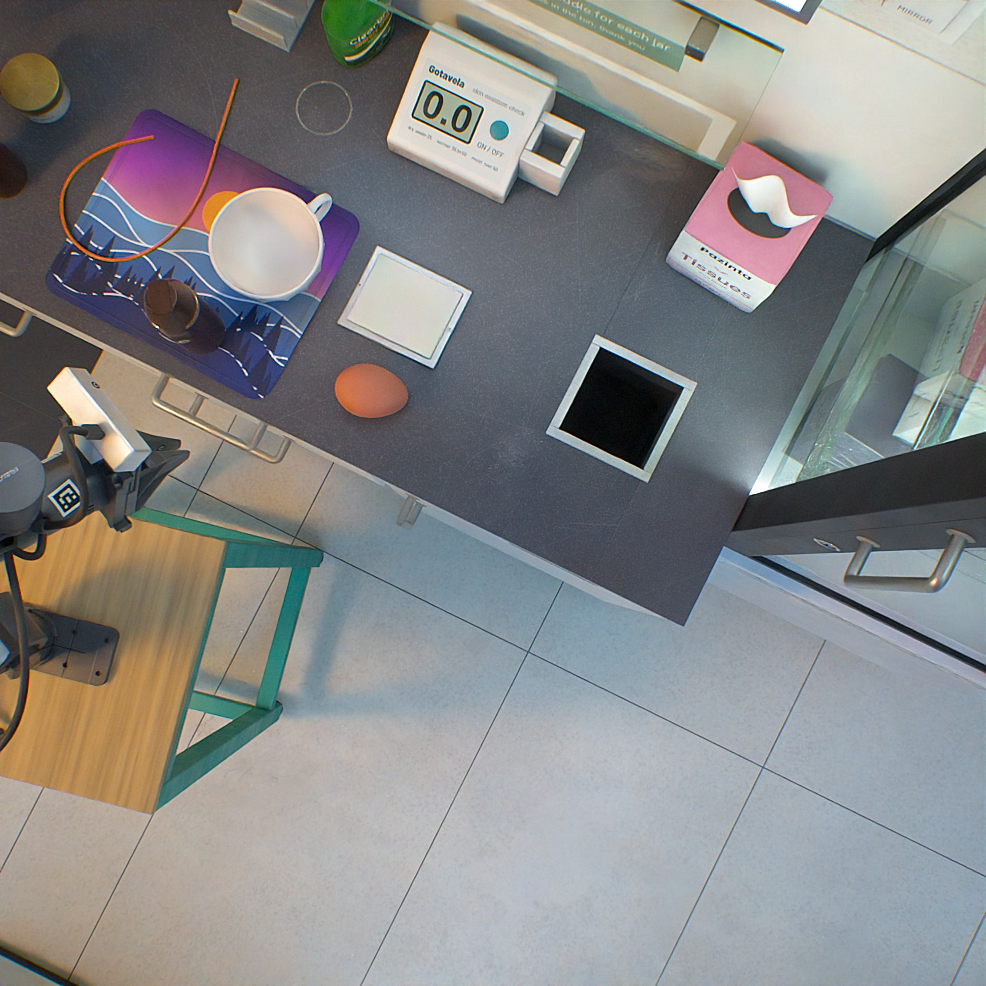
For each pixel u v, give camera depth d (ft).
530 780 7.039
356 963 6.990
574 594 7.088
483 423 4.101
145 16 4.165
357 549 7.099
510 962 6.991
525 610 7.084
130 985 6.984
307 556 6.435
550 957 6.993
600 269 4.126
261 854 7.018
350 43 3.948
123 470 2.846
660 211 4.135
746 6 3.113
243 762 7.042
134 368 7.147
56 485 2.957
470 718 7.055
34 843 7.020
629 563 4.080
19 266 4.125
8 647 3.819
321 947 6.994
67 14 4.165
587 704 7.059
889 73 3.099
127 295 4.112
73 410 2.844
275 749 7.046
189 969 6.988
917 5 2.703
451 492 4.091
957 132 3.219
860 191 3.832
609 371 6.655
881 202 3.837
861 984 6.987
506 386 4.107
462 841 7.022
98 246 4.120
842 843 7.024
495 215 4.134
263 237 4.083
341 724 7.053
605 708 7.058
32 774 4.329
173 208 4.126
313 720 7.054
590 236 4.131
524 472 4.094
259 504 7.111
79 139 4.145
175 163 4.133
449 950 6.994
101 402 2.850
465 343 4.114
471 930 6.999
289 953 6.992
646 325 4.117
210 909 7.004
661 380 4.164
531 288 4.123
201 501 7.111
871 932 7.000
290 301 4.112
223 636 7.075
